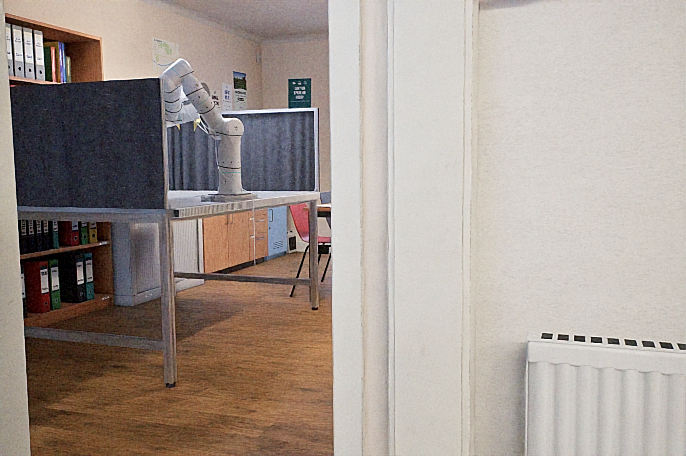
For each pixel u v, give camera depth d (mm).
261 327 4315
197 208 3259
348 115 1255
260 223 6957
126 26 5609
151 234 5230
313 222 4737
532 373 1113
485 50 1174
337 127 1264
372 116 1255
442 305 1173
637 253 1122
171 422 2749
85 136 3170
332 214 1285
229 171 3705
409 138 1164
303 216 5521
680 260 1101
